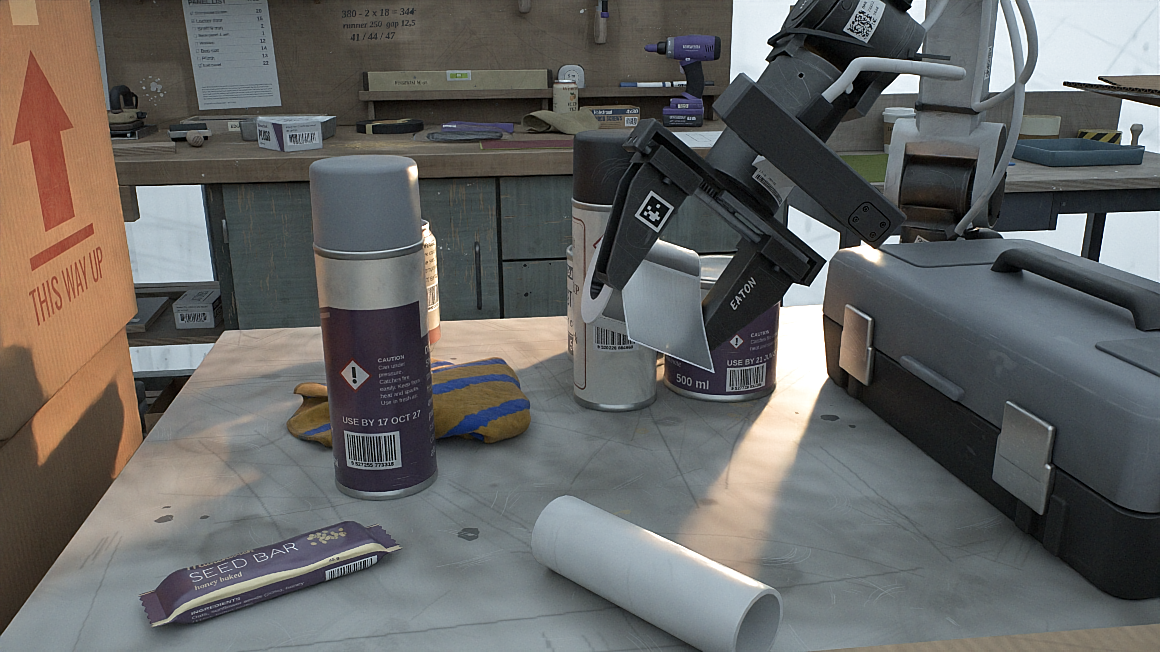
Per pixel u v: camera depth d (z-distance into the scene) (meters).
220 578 0.485
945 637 0.464
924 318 0.640
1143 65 3.239
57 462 0.741
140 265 3.021
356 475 0.598
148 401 2.631
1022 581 0.510
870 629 0.471
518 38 2.589
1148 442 0.460
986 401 0.576
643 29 2.623
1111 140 2.773
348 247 0.552
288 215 2.057
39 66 0.721
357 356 0.572
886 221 0.551
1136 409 0.465
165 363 3.126
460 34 2.567
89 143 0.815
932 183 0.851
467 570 0.524
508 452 0.667
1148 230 3.430
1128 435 0.467
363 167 0.542
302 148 2.098
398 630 0.473
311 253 2.088
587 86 2.651
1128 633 0.423
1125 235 3.425
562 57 2.619
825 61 0.586
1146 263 3.469
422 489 0.612
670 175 0.579
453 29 2.561
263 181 2.004
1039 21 3.148
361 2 2.512
